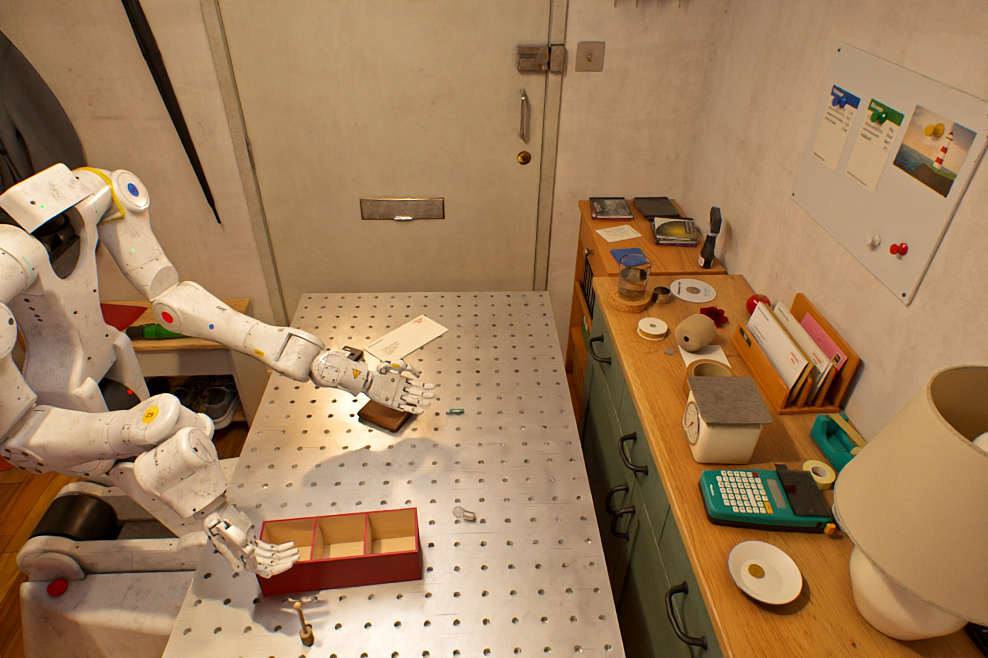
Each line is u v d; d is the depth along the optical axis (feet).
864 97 3.873
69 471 4.226
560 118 6.613
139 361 7.024
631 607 4.733
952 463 2.230
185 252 7.281
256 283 7.580
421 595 3.604
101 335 4.059
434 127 6.592
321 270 7.527
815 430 3.912
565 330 8.274
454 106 6.476
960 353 3.208
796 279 4.749
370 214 7.111
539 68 6.189
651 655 4.248
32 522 6.683
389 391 4.577
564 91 6.451
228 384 7.722
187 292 4.487
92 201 3.820
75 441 3.335
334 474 4.328
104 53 5.992
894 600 2.712
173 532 5.312
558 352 5.491
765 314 4.436
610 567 5.276
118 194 4.069
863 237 3.912
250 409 7.609
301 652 3.328
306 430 4.672
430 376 5.199
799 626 2.952
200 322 4.379
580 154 6.859
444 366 5.309
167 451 3.020
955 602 2.323
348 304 6.064
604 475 5.538
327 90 6.310
